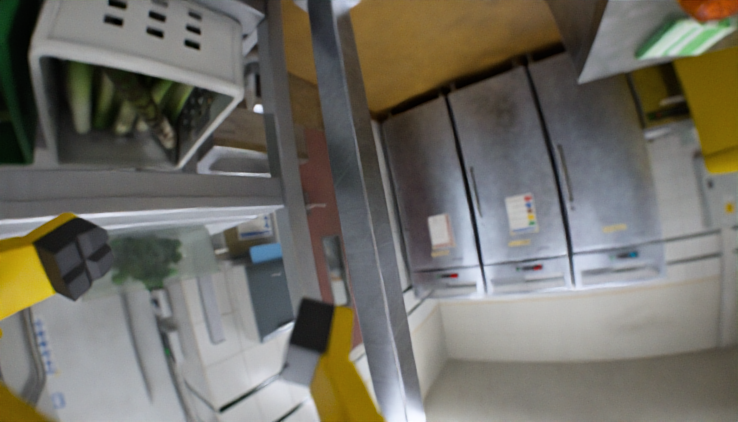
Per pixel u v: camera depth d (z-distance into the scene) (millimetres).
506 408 2049
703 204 1601
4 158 236
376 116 2632
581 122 1597
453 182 2184
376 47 1562
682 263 1770
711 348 1561
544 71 1691
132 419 984
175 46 262
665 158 1809
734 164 808
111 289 1030
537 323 2618
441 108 2180
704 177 1531
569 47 614
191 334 925
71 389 745
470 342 3066
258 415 1049
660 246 1357
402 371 299
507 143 1912
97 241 54
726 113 775
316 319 59
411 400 305
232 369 1009
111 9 189
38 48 129
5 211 100
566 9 519
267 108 361
